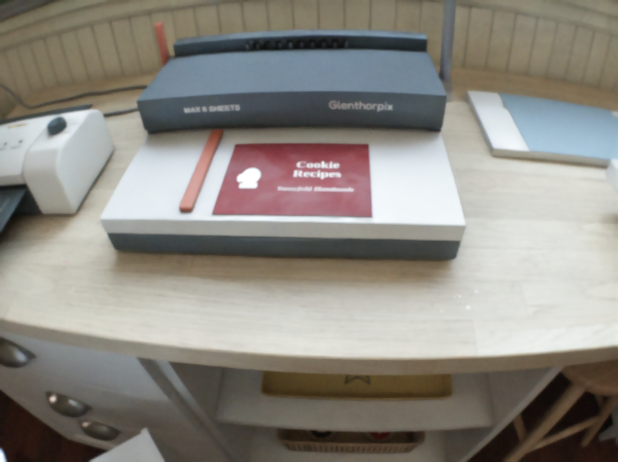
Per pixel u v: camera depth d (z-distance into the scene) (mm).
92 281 392
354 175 403
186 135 471
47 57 719
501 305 355
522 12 603
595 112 570
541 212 433
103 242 429
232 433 732
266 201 383
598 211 431
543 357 322
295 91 427
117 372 458
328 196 384
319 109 441
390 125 450
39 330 360
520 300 356
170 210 384
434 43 683
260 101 438
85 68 747
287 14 667
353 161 419
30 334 372
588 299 349
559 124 538
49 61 727
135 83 706
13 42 669
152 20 675
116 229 390
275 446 886
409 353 330
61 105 685
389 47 512
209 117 455
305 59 484
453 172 484
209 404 606
